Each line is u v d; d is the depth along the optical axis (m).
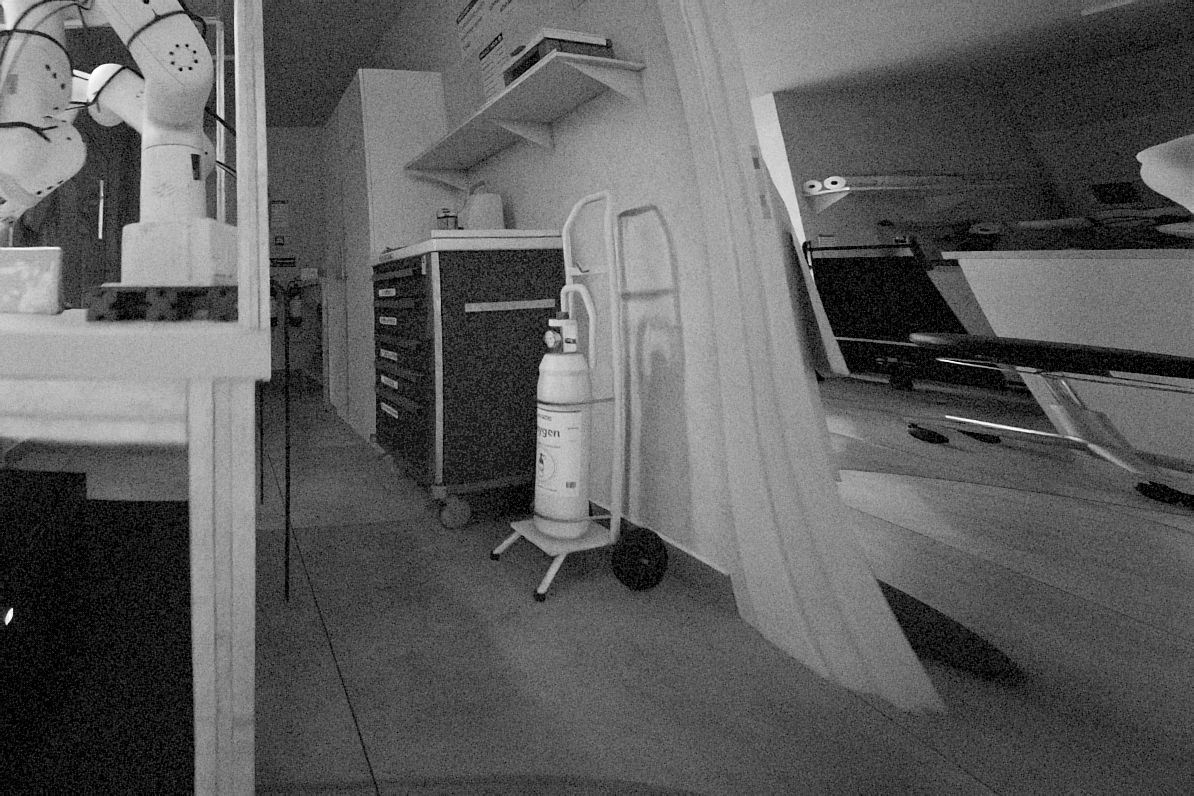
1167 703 0.869
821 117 3.619
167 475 2.032
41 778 0.401
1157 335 1.805
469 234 1.468
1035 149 3.572
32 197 0.614
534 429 1.391
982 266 2.000
